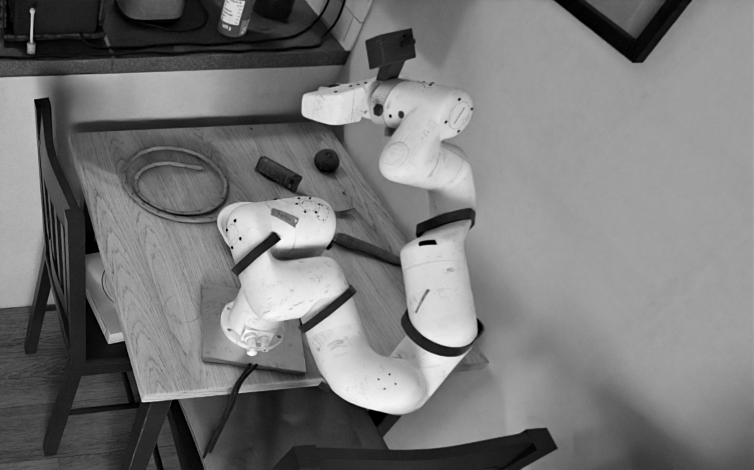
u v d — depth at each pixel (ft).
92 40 5.705
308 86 6.004
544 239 4.082
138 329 4.472
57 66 5.520
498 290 4.451
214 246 4.996
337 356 3.440
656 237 3.443
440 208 3.606
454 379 4.902
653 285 3.476
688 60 3.236
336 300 3.520
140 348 4.374
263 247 3.551
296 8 6.226
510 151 4.274
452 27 4.663
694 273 3.282
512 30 4.190
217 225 5.141
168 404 4.532
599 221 3.734
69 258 4.520
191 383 4.221
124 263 4.845
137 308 4.586
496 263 4.450
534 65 4.057
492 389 4.564
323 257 3.655
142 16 5.832
